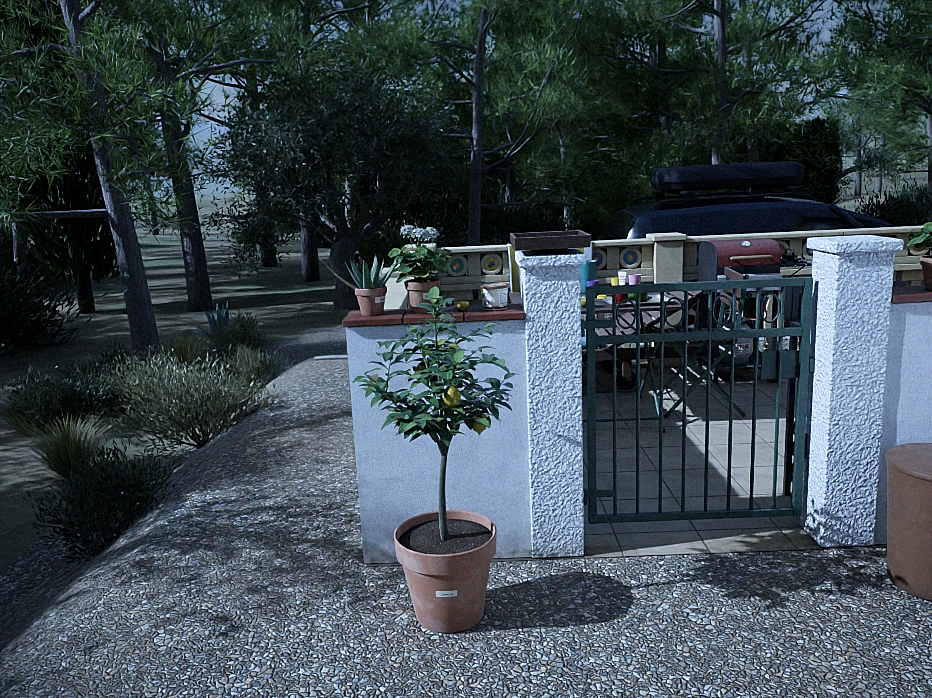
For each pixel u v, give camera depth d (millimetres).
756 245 5179
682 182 8067
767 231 8877
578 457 2934
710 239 5670
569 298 2805
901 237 5706
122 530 3674
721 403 4915
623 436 4374
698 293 5131
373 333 2849
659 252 5669
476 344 2855
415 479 2966
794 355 3008
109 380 6327
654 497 3538
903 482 2603
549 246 2742
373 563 3048
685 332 2974
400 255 2836
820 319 2927
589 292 2934
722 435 4318
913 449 2712
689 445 4186
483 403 2450
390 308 3102
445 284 5779
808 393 3059
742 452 4048
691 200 7908
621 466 3928
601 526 3272
